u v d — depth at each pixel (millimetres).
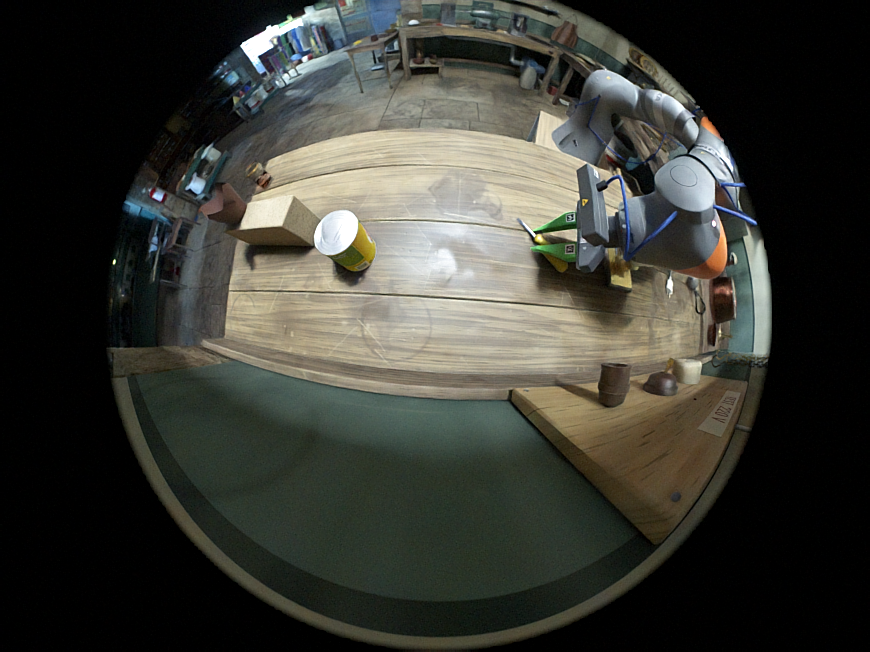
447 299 367
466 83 1345
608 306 366
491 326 364
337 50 1535
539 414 174
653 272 371
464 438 169
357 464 115
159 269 1148
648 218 146
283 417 150
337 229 270
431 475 114
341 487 87
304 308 366
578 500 70
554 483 93
